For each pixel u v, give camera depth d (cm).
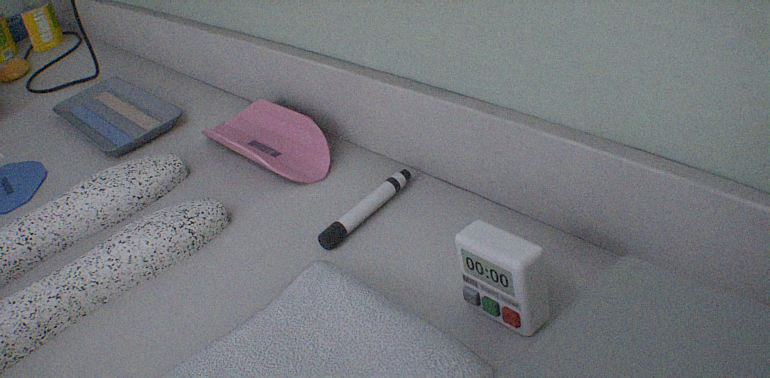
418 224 71.9
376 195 74.8
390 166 82.2
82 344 66.1
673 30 49.2
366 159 84.5
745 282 52.1
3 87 141.9
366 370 53.9
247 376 55.8
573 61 58.2
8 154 109.9
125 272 71.4
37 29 154.1
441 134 73.5
